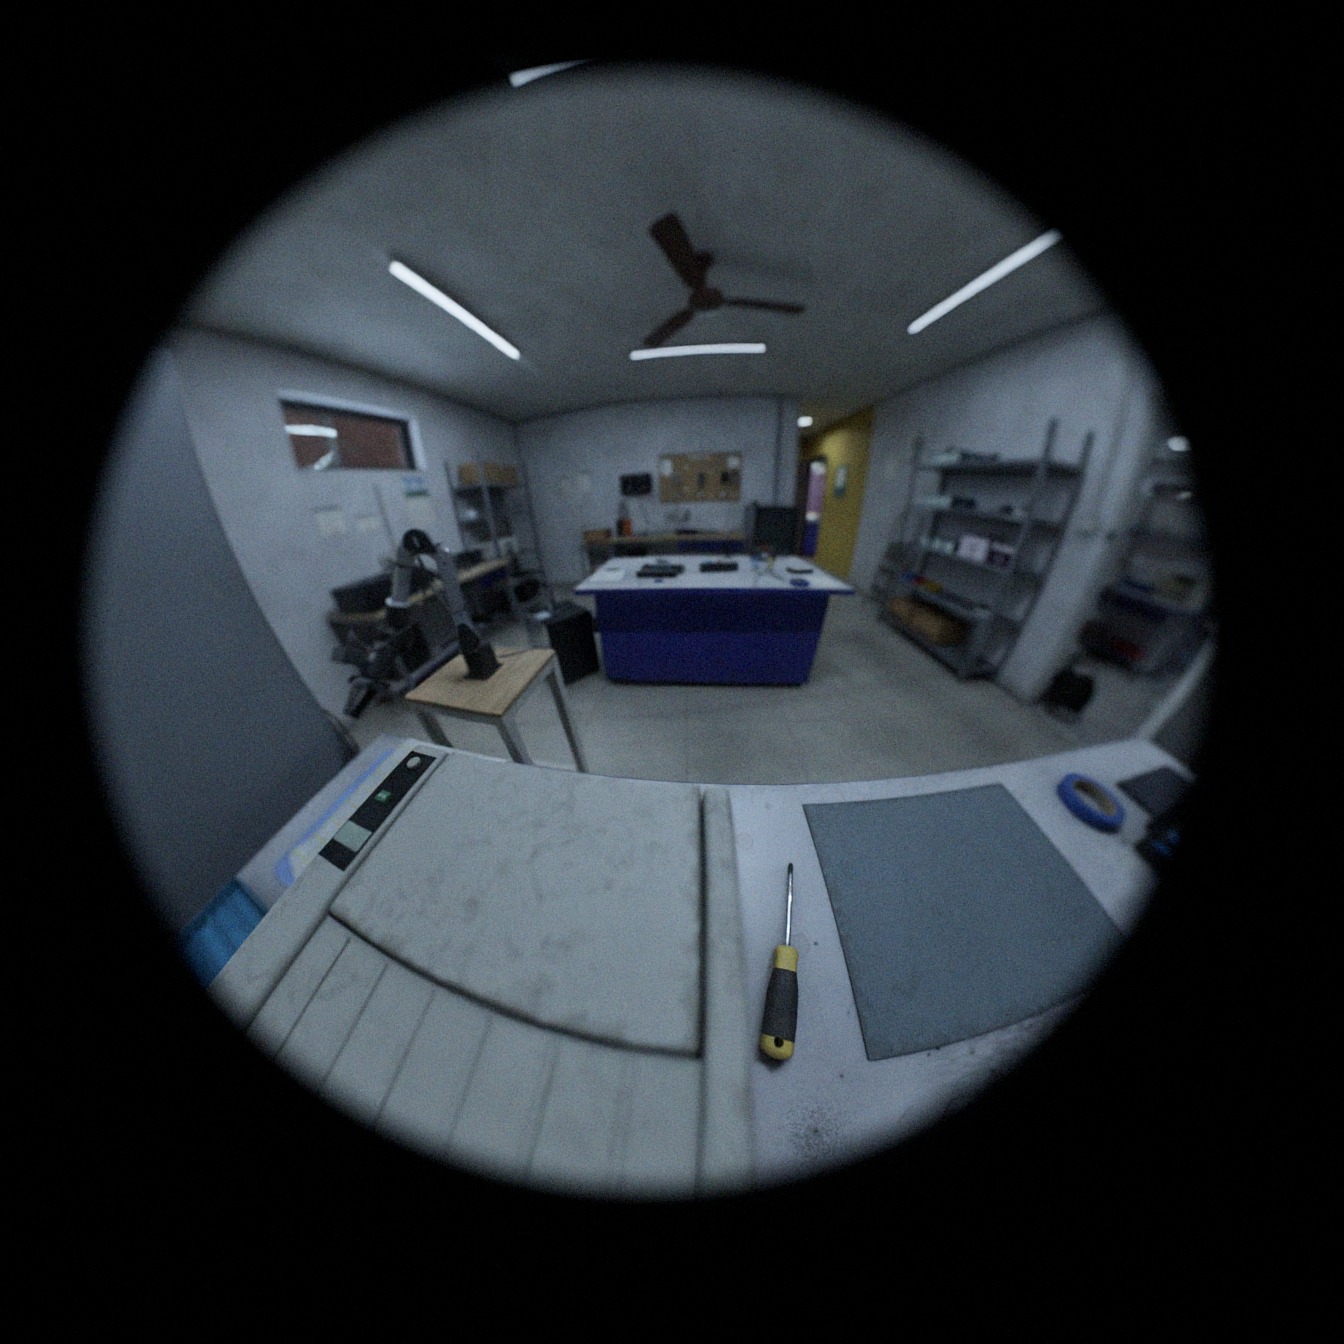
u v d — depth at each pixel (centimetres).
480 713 60.5
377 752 48.0
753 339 168.1
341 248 48.1
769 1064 12.4
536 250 81.1
